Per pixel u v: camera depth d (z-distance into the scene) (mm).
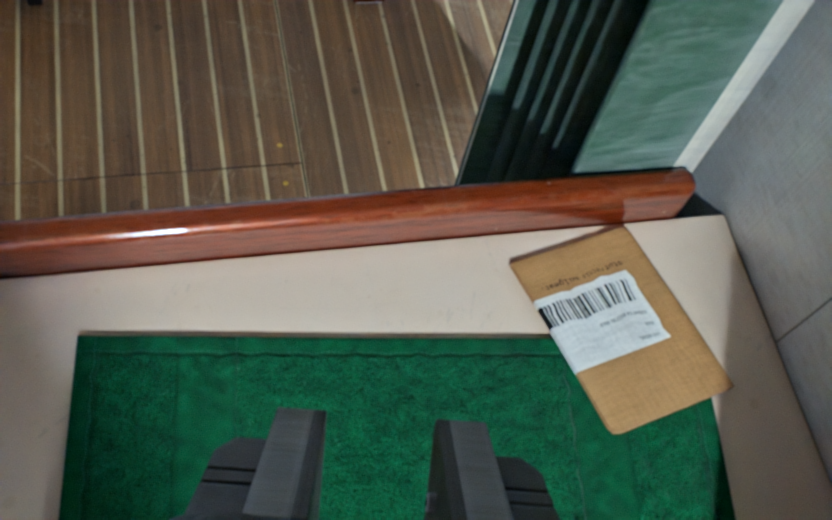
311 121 1688
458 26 1842
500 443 516
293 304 546
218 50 1739
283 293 549
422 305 556
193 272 548
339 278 558
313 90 1722
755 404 552
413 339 540
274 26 1784
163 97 1673
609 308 563
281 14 1800
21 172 1564
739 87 519
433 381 529
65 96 1648
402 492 496
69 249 516
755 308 584
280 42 1767
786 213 551
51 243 510
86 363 509
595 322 556
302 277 555
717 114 541
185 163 1613
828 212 514
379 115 1714
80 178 1574
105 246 520
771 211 565
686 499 515
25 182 1557
